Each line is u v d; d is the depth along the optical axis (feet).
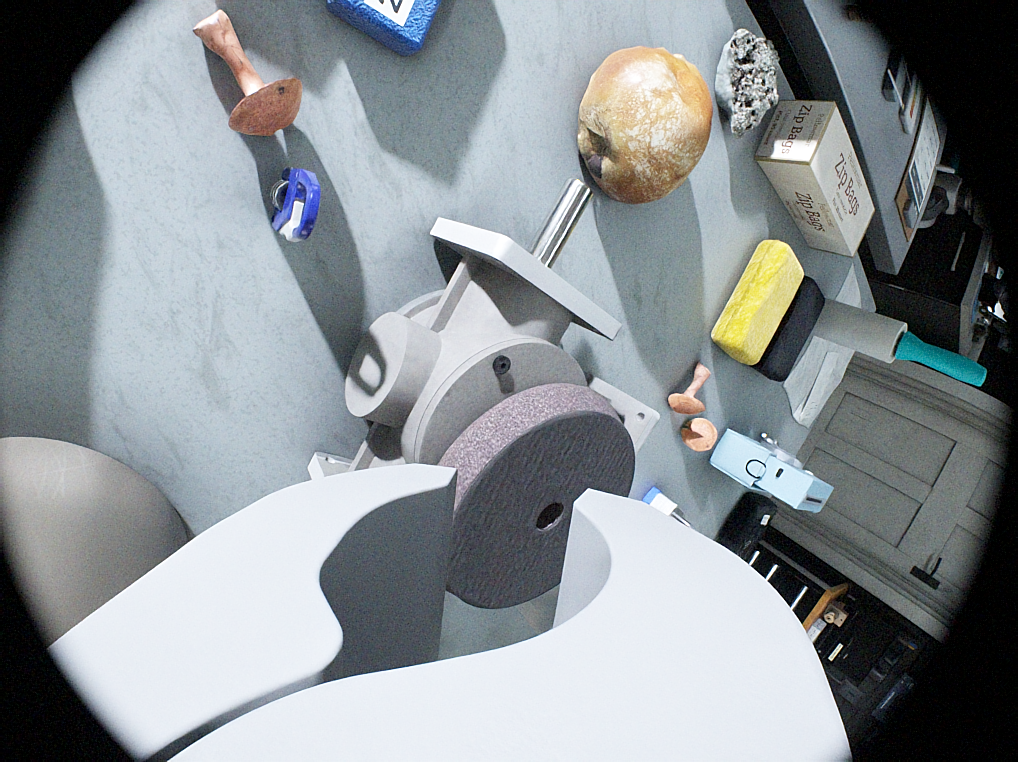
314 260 0.805
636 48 0.873
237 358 0.800
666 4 0.956
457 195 0.897
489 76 0.830
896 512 6.332
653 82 0.830
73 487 0.581
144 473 0.784
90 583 0.445
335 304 0.857
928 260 4.983
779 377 1.776
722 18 1.054
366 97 0.739
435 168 0.852
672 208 1.228
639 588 0.174
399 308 0.929
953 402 5.801
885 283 5.351
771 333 1.580
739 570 0.202
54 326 0.622
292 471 0.947
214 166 0.664
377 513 0.228
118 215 0.619
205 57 0.595
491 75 0.831
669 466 1.796
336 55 0.687
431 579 0.301
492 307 0.798
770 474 1.741
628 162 0.920
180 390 0.767
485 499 0.737
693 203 1.265
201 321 0.744
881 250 2.174
